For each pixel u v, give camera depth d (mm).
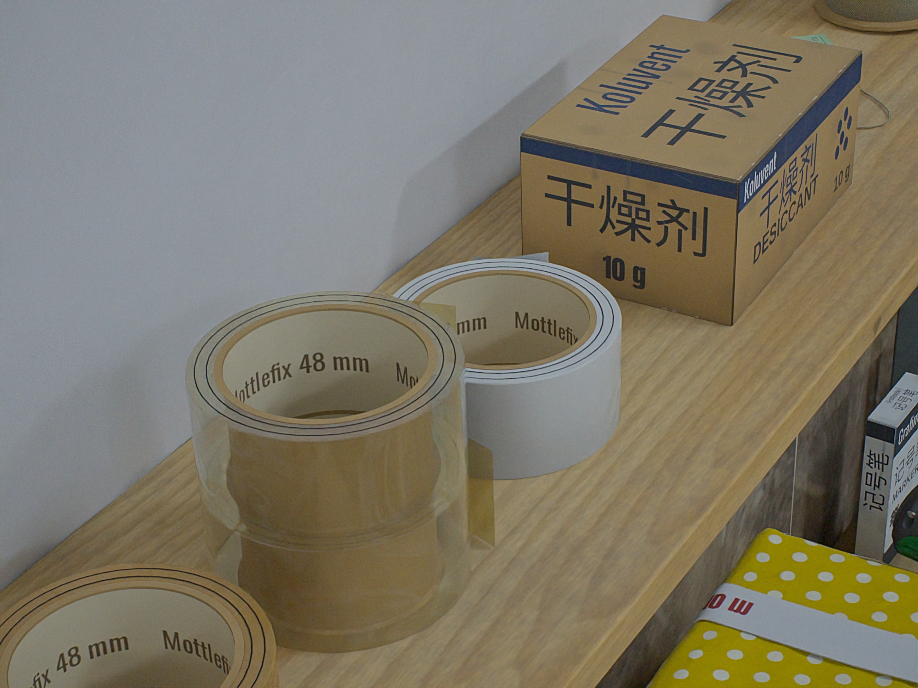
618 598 756
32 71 714
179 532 800
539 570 772
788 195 948
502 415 807
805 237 988
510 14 1011
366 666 728
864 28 1201
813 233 994
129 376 811
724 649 1252
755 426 852
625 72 983
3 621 681
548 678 719
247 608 683
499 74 1017
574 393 812
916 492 1356
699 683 1223
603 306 847
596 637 738
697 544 800
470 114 1002
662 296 932
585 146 915
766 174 911
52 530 793
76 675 705
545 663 726
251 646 666
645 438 846
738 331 918
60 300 761
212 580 697
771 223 935
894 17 1200
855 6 1205
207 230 832
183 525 804
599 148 912
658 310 936
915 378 1594
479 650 733
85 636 700
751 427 851
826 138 979
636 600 757
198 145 811
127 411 816
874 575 1314
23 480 769
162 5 768
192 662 709
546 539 789
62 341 768
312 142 883
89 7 732
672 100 954
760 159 899
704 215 898
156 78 776
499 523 799
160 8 767
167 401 839
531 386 801
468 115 1000
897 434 1544
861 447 1709
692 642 1261
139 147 778
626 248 929
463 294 876
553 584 765
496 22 1000
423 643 738
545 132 928
